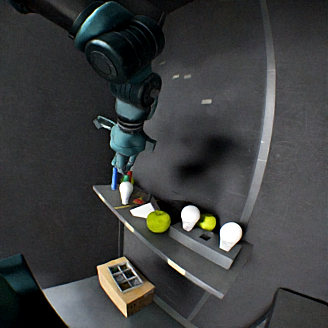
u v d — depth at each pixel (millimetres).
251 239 418
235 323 378
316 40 217
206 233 409
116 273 756
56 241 629
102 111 712
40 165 529
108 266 793
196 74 582
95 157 752
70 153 639
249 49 403
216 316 452
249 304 367
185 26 621
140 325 545
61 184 630
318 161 289
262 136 409
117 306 659
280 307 215
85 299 627
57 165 598
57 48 407
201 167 569
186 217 399
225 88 492
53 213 610
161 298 730
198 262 320
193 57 591
